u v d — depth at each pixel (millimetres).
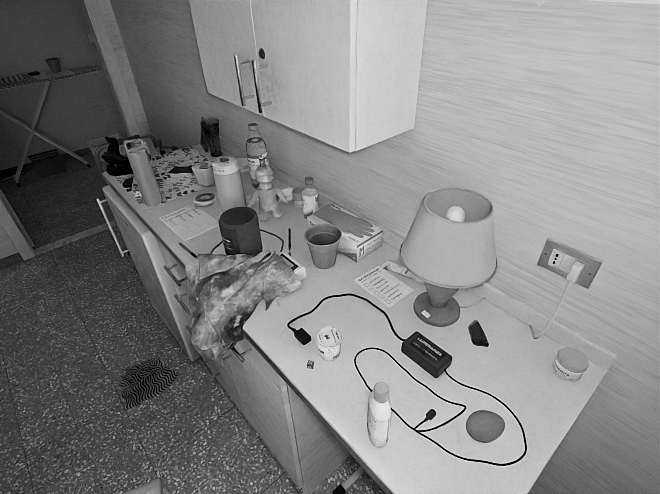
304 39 875
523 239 937
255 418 1504
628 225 751
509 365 916
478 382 882
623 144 702
